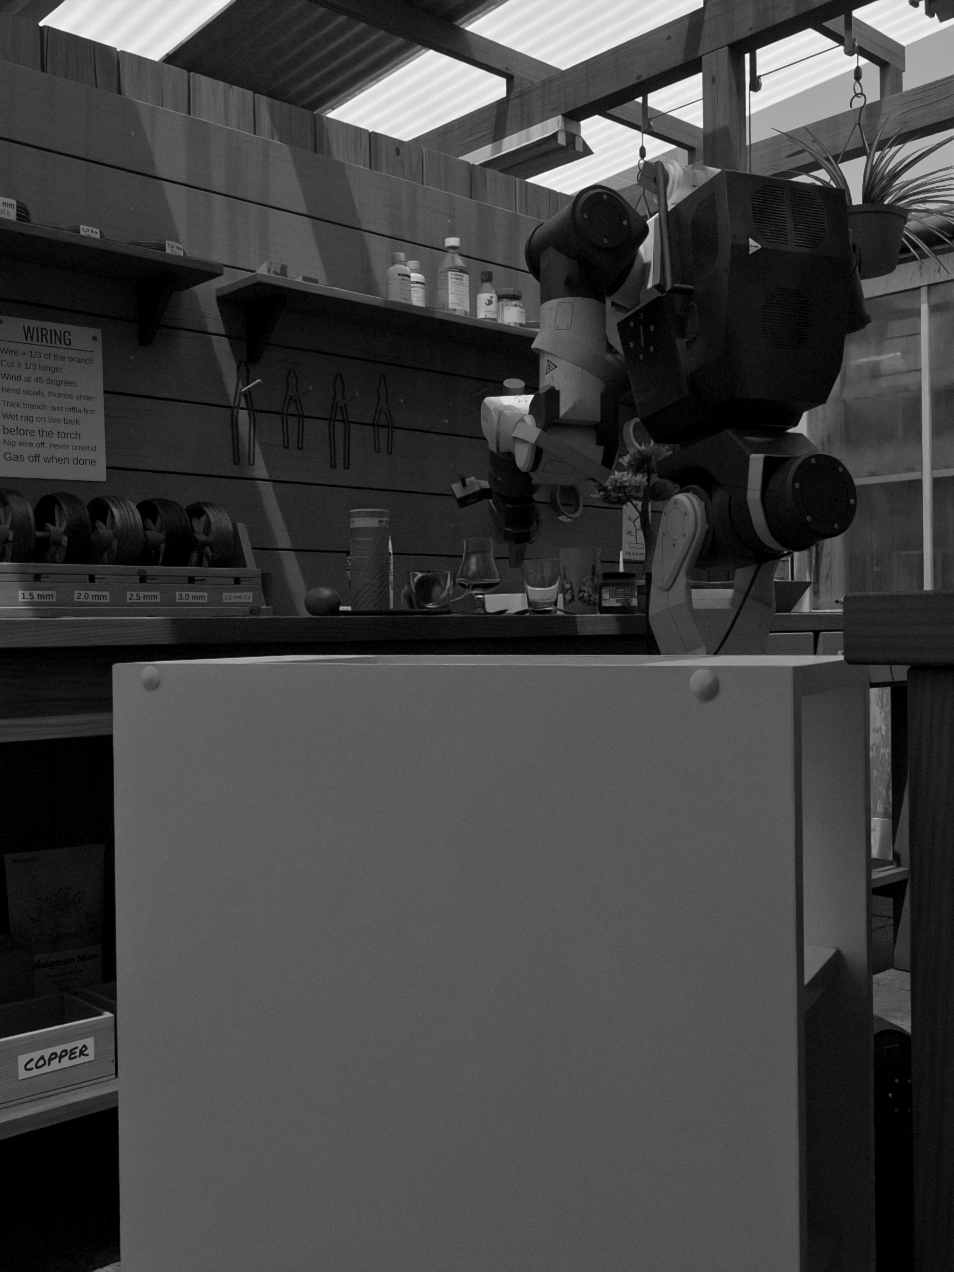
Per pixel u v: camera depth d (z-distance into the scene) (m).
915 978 0.679
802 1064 0.638
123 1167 0.840
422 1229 0.733
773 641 2.549
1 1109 1.569
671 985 0.661
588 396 1.680
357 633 1.841
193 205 2.370
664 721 0.661
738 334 1.637
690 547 1.733
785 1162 0.634
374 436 2.659
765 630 1.800
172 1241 0.821
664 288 1.680
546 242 1.714
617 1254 0.676
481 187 2.907
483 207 2.876
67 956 2.019
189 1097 0.813
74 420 2.207
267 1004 0.783
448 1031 0.723
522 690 0.699
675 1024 0.660
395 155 2.732
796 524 1.590
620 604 2.329
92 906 2.055
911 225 4.144
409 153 2.758
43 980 1.997
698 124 4.846
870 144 4.268
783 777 0.632
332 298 2.409
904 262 4.287
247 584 2.165
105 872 2.269
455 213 2.818
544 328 1.710
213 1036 0.804
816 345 1.690
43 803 2.193
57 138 2.190
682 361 1.700
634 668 0.668
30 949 1.850
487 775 0.710
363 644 1.872
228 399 2.420
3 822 2.145
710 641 1.760
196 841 0.809
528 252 1.760
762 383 1.663
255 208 2.463
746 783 0.641
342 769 0.756
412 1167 0.736
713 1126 0.651
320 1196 0.766
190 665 0.809
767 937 0.637
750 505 1.642
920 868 0.676
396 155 2.734
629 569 3.216
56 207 2.189
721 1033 0.648
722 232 1.628
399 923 0.738
